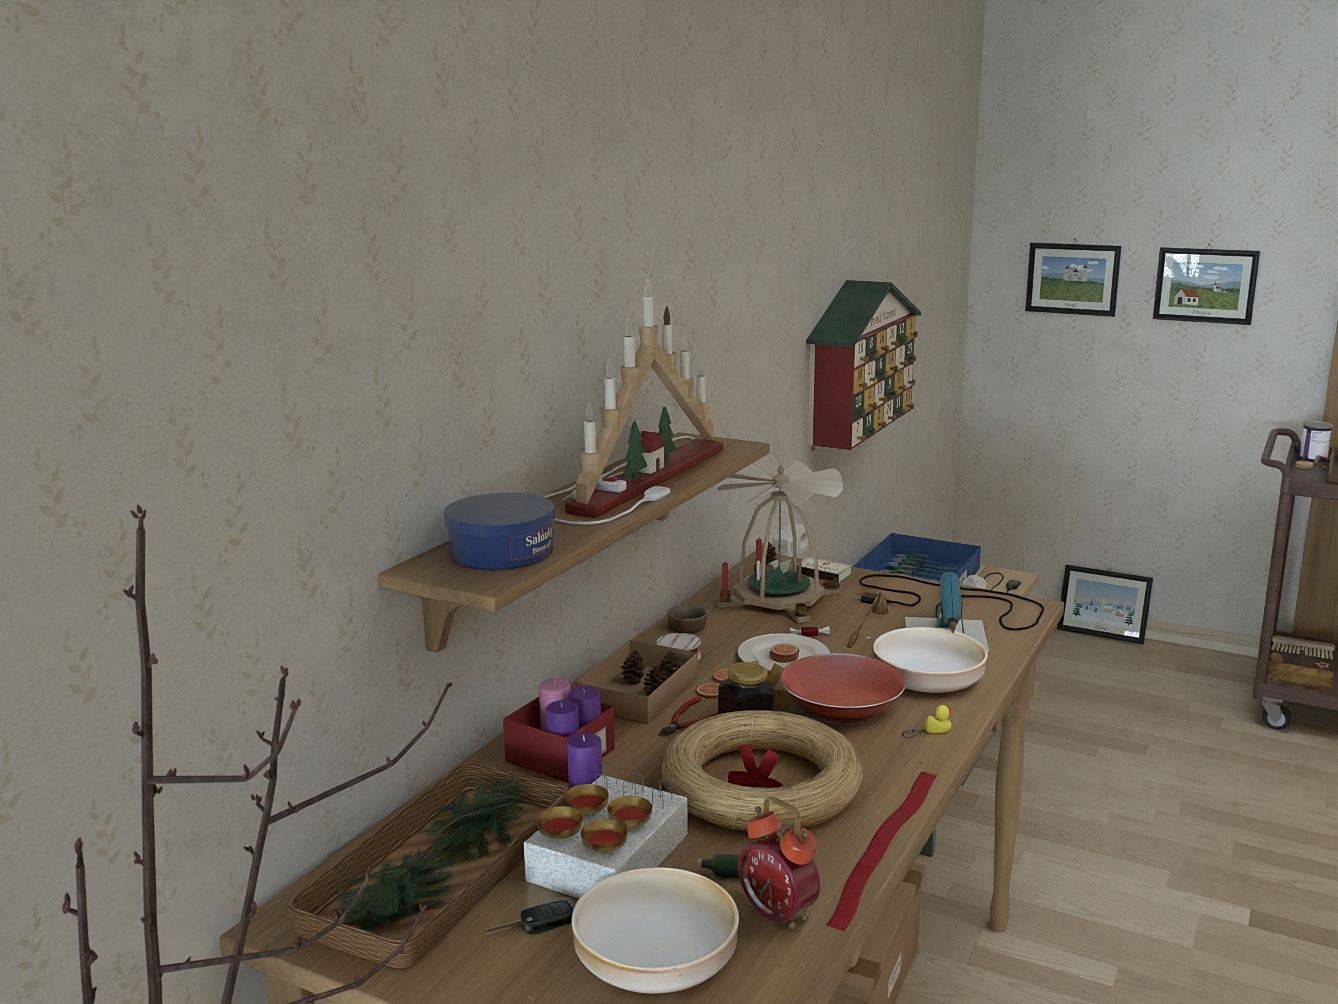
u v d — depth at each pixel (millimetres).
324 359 1621
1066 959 2688
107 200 1313
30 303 1252
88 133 1284
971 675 2169
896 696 2071
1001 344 4279
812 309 3069
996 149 4121
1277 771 3432
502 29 1858
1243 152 3786
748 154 2643
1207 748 3557
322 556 1665
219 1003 1606
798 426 3087
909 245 3665
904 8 3367
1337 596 3943
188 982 1555
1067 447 4264
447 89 1766
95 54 1280
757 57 2621
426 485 1838
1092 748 3563
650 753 2004
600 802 1725
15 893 1324
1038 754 3533
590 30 2062
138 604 1016
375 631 1780
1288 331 3855
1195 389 4024
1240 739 3606
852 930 1570
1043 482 4335
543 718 2008
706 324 2573
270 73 1483
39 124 1236
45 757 1334
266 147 1492
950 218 3993
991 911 2774
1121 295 4056
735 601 2588
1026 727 3687
